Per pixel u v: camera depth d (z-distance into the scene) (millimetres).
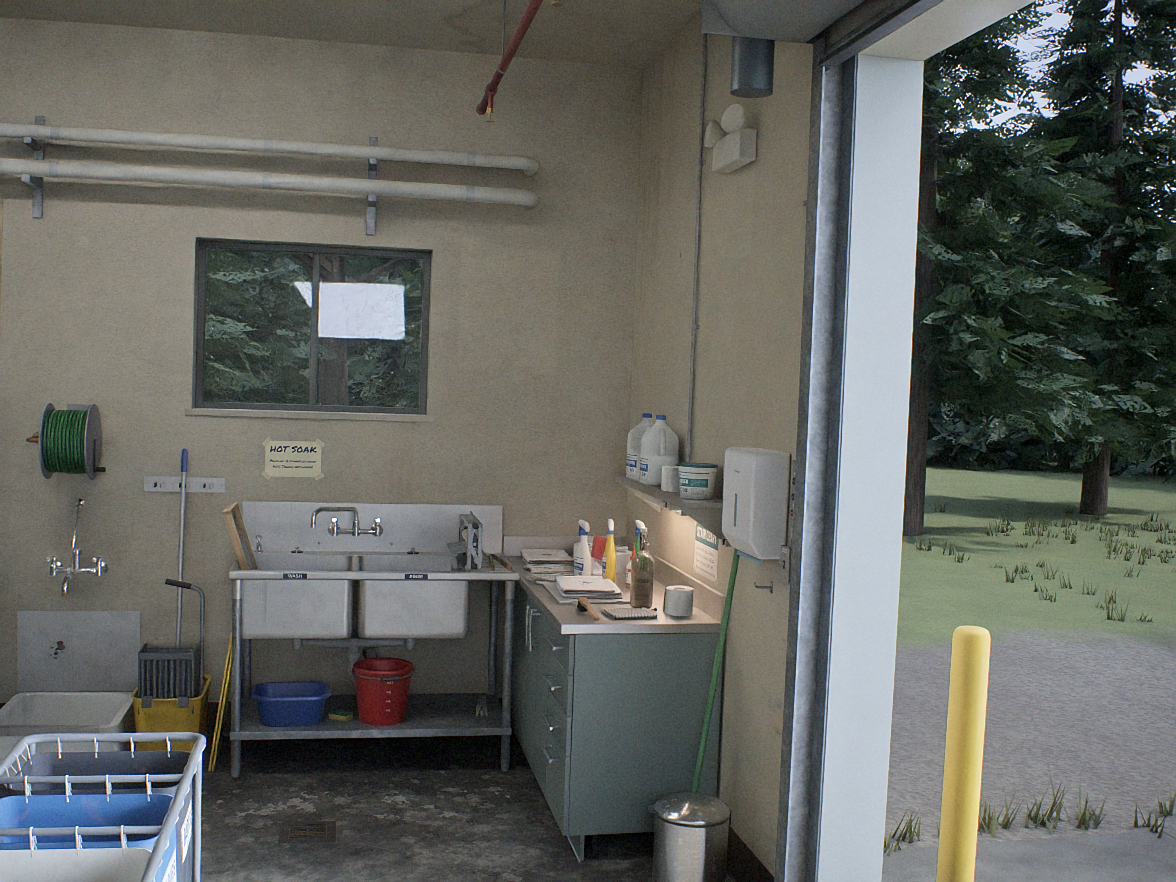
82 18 5147
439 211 5594
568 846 4372
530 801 4833
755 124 4121
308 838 4338
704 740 4119
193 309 5392
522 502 5762
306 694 5255
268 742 5460
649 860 4268
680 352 4991
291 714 5034
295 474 5531
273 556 5393
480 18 5028
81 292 5287
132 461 5378
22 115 5186
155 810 2553
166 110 5313
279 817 4536
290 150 5253
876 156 3311
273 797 4749
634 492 5210
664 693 4260
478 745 5554
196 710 5001
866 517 3372
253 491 5498
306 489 5547
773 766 3796
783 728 3443
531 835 4466
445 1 4810
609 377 5812
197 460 5437
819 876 3413
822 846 3409
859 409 3347
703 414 4649
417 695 5637
